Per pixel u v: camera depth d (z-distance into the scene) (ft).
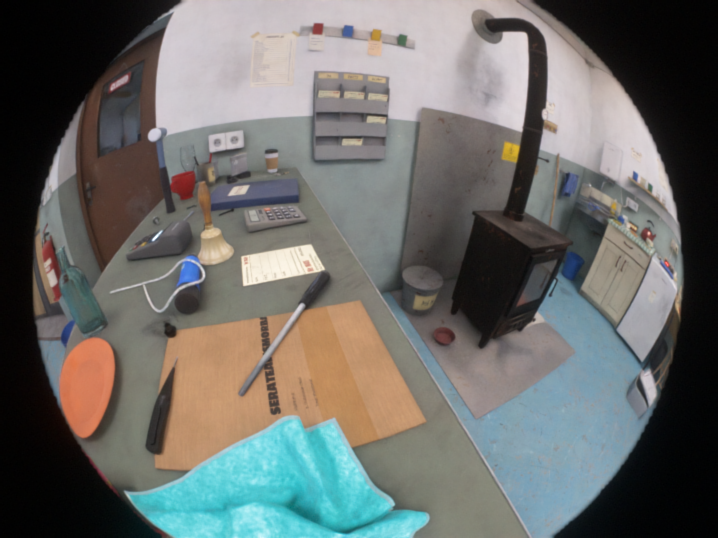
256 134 3.598
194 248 1.724
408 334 5.338
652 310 3.593
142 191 4.077
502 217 4.441
